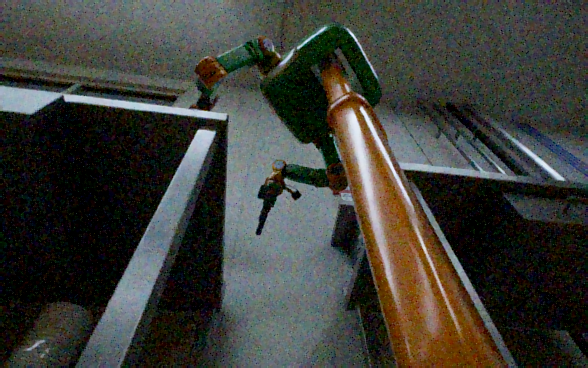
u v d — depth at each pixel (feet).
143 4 8.925
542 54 10.015
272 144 7.400
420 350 0.897
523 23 9.543
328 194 6.114
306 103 3.516
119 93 9.128
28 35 9.205
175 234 1.537
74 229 2.646
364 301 3.772
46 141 2.206
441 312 0.941
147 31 9.269
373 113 2.391
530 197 3.046
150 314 1.274
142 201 2.829
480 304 1.894
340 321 3.966
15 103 2.096
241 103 9.096
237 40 9.481
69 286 3.320
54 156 2.305
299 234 5.113
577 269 3.137
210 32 9.345
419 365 0.873
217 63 3.173
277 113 3.590
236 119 8.202
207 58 3.120
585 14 9.483
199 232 3.028
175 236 1.534
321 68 3.382
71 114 2.414
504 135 8.790
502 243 2.962
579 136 11.000
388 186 1.455
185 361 3.334
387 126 9.266
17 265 2.698
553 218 2.806
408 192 1.469
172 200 1.721
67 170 2.472
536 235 2.892
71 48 9.420
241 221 5.164
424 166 3.014
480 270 3.216
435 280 1.030
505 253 2.926
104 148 2.563
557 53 10.017
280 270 4.474
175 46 9.499
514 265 3.076
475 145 8.199
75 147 2.545
